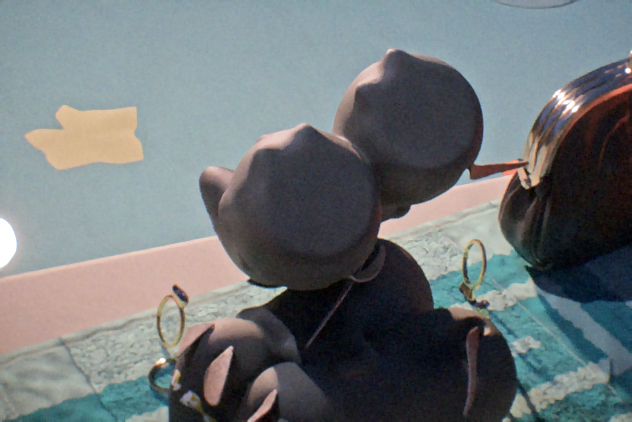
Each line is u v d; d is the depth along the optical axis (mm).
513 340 627
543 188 635
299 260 500
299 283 508
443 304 644
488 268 666
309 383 522
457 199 714
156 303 637
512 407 594
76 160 866
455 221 693
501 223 658
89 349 605
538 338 629
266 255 502
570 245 651
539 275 664
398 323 560
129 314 630
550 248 647
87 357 601
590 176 642
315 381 523
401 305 573
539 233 644
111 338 612
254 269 514
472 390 505
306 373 525
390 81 522
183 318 600
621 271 670
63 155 871
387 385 533
